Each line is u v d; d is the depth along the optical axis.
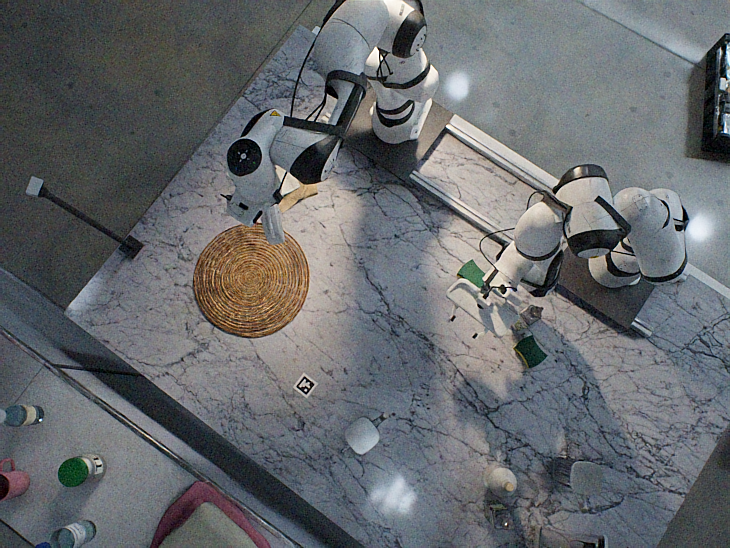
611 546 1.742
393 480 1.790
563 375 1.843
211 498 1.598
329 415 1.832
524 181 1.967
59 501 1.643
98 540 1.620
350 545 2.017
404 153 1.961
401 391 1.843
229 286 1.911
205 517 1.495
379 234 1.945
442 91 2.847
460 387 1.841
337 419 1.829
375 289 1.909
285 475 1.799
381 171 1.989
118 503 1.639
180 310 1.908
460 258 1.924
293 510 1.970
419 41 1.303
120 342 1.891
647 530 1.748
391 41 1.297
